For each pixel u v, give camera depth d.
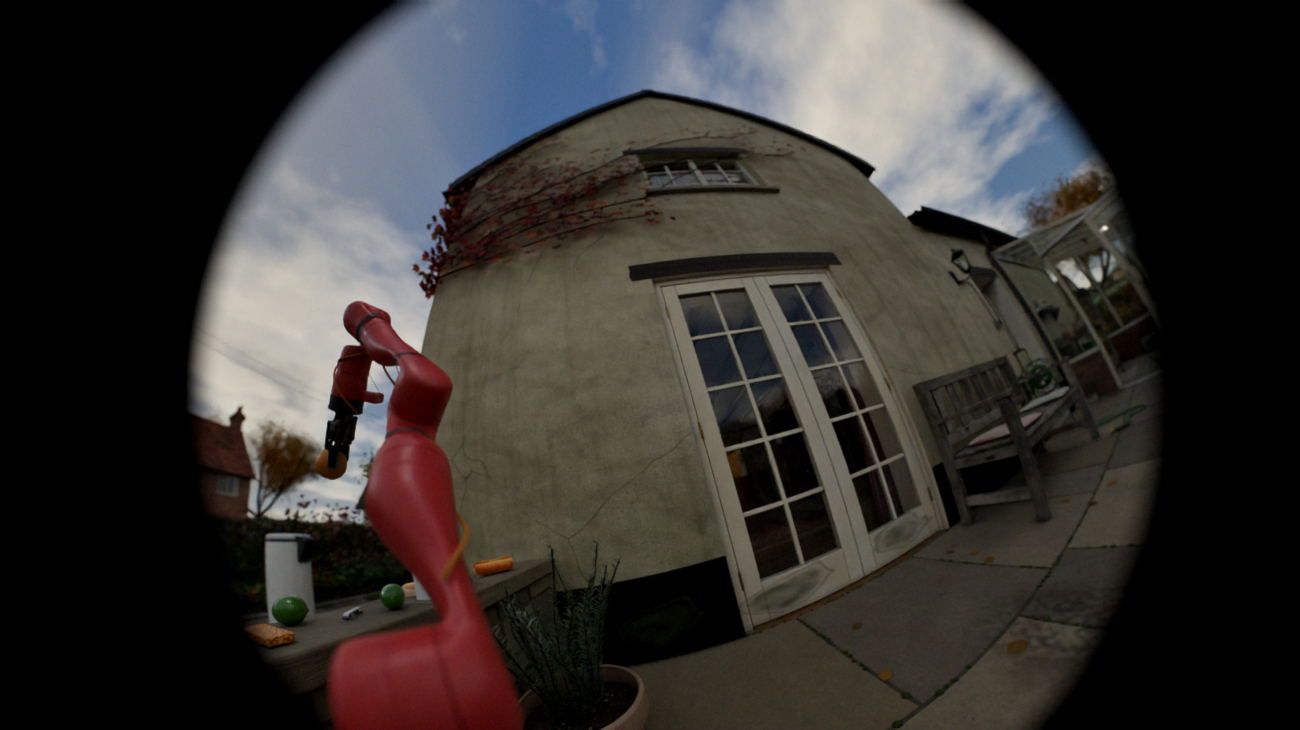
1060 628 0.256
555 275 1.653
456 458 1.200
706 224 1.922
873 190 2.556
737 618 1.032
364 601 1.593
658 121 2.841
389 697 0.061
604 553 1.109
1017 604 0.428
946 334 1.739
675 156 2.478
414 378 0.312
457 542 0.183
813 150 2.837
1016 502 0.976
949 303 1.895
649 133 2.637
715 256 1.784
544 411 1.323
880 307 1.751
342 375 0.356
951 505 1.243
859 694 0.468
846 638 0.742
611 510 1.179
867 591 1.004
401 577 2.569
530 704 0.436
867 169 2.838
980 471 1.329
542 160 2.313
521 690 0.541
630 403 1.366
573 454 1.258
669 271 1.702
